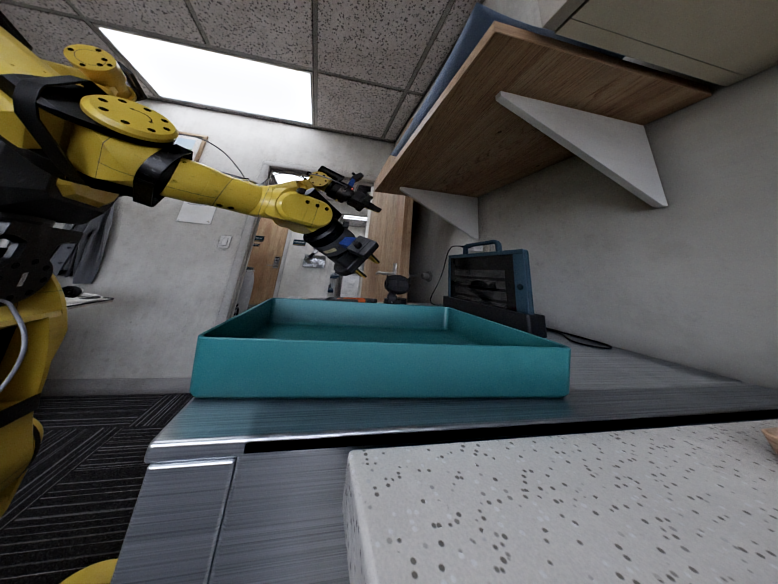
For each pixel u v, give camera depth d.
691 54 0.283
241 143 1.897
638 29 0.260
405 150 0.544
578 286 0.462
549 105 0.367
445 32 1.176
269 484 0.119
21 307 0.396
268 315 0.345
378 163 2.114
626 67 0.307
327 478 0.124
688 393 0.215
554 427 0.157
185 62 1.473
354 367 0.167
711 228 0.316
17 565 0.586
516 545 0.081
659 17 0.248
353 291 5.497
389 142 2.205
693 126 0.349
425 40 1.223
